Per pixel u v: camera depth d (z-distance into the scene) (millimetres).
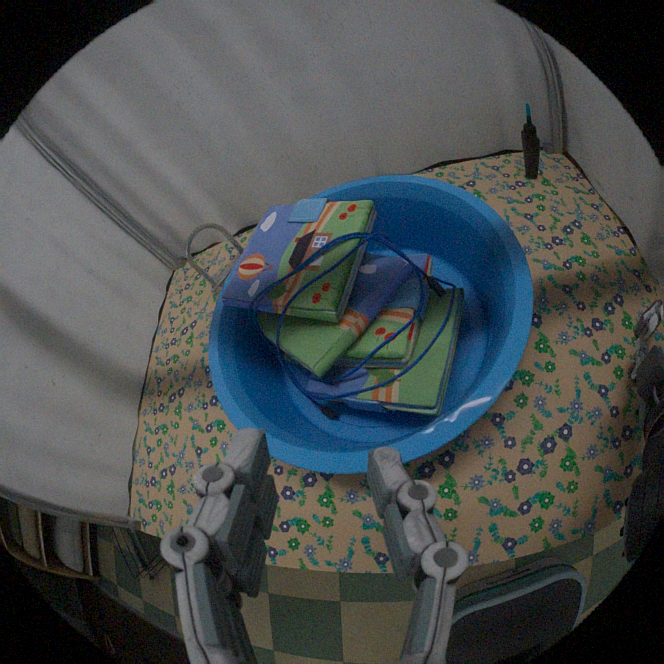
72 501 351
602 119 208
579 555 579
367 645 722
